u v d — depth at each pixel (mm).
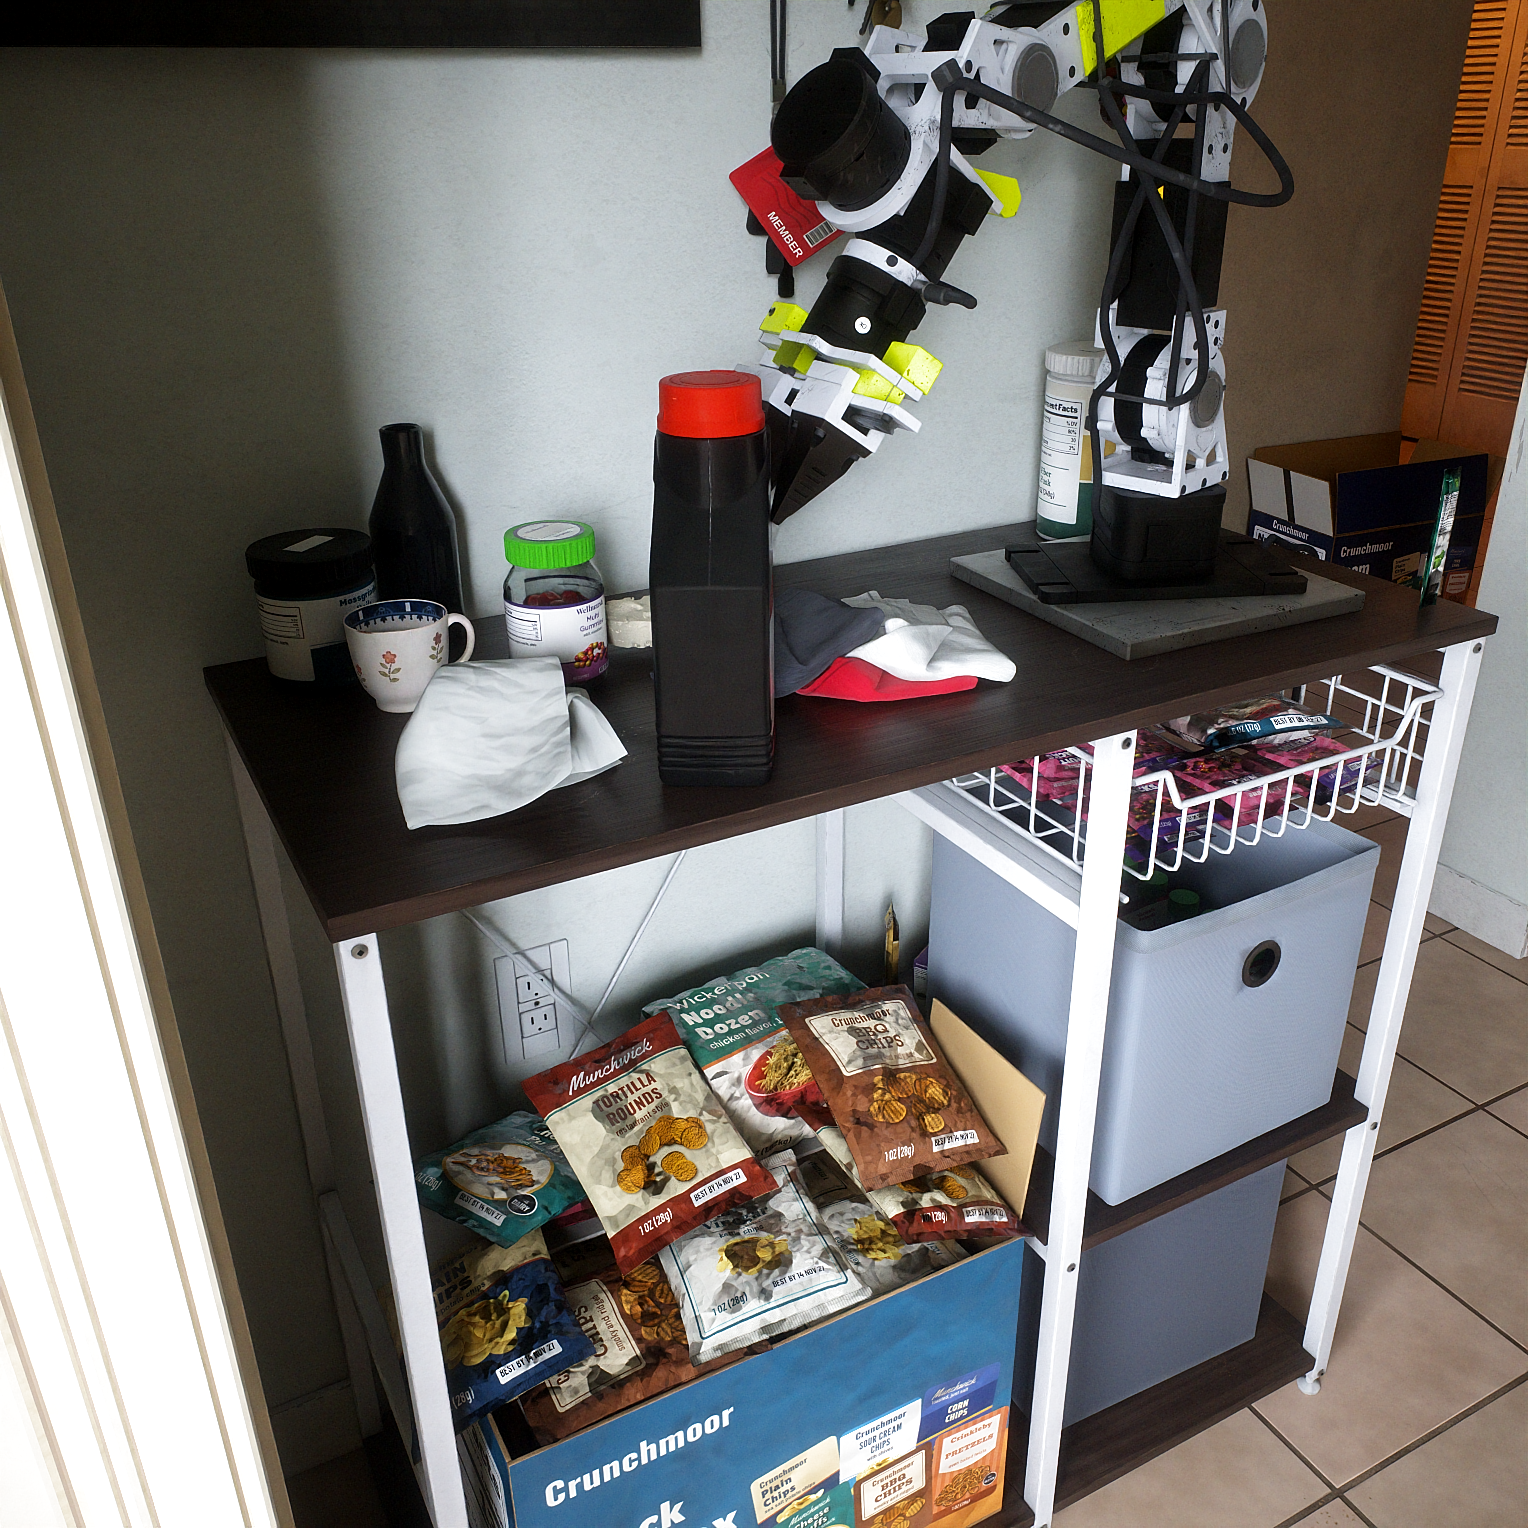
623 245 1079
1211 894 1350
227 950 1139
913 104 829
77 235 906
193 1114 515
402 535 996
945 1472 1193
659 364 1129
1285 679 984
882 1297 1066
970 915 1240
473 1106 1316
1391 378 3608
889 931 1351
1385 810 2593
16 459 391
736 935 1391
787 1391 1050
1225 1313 1381
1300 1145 1237
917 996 1385
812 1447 1091
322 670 960
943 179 758
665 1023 1158
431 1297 829
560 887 1271
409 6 917
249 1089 1196
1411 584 3376
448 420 1065
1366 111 3235
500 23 947
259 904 1086
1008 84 784
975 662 951
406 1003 1239
